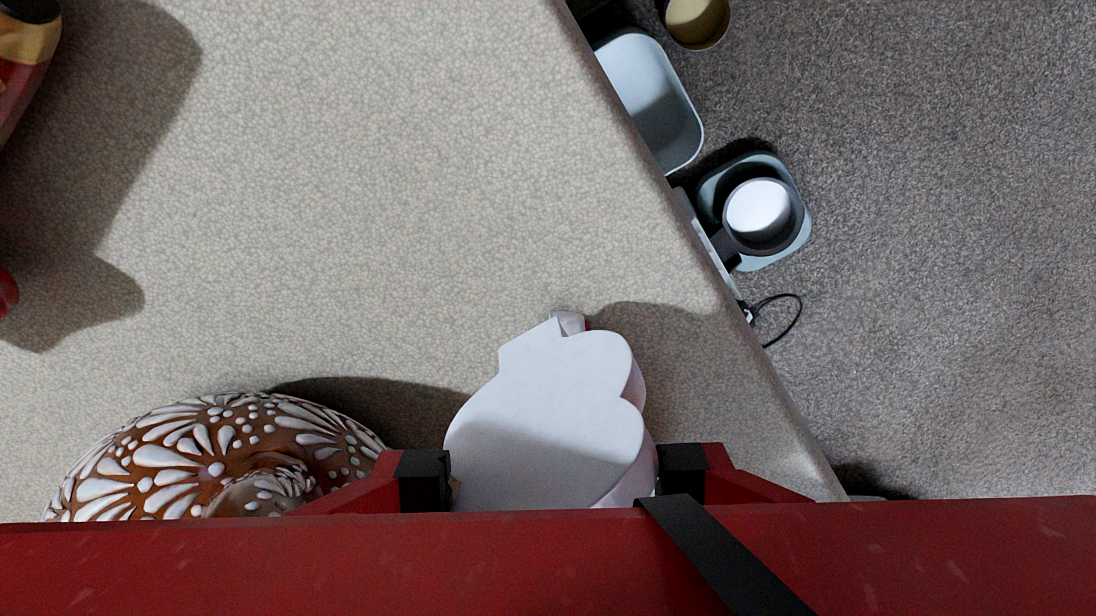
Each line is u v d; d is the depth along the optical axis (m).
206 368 0.303
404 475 0.171
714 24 1.142
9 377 0.301
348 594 0.114
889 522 0.131
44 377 0.302
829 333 1.404
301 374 0.306
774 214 1.277
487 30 0.247
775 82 1.188
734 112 1.208
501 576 0.118
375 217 0.276
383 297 0.291
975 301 1.384
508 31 0.248
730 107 1.204
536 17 0.246
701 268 0.291
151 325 0.293
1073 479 1.591
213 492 0.234
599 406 0.186
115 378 0.303
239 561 0.123
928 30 1.160
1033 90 1.209
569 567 0.120
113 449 0.255
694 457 0.178
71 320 0.291
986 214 1.305
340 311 0.293
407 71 0.253
